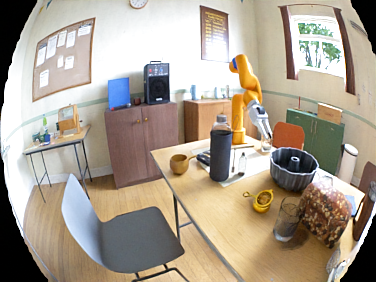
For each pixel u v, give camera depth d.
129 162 1.740
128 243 0.629
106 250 0.541
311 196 0.334
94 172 1.924
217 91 2.483
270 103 2.970
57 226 0.882
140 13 1.763
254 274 0.258
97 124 1.850
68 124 1.297
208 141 1.109
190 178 0.688
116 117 1.561
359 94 0.997
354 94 1.077
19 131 0.880
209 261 0.950
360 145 1.084
